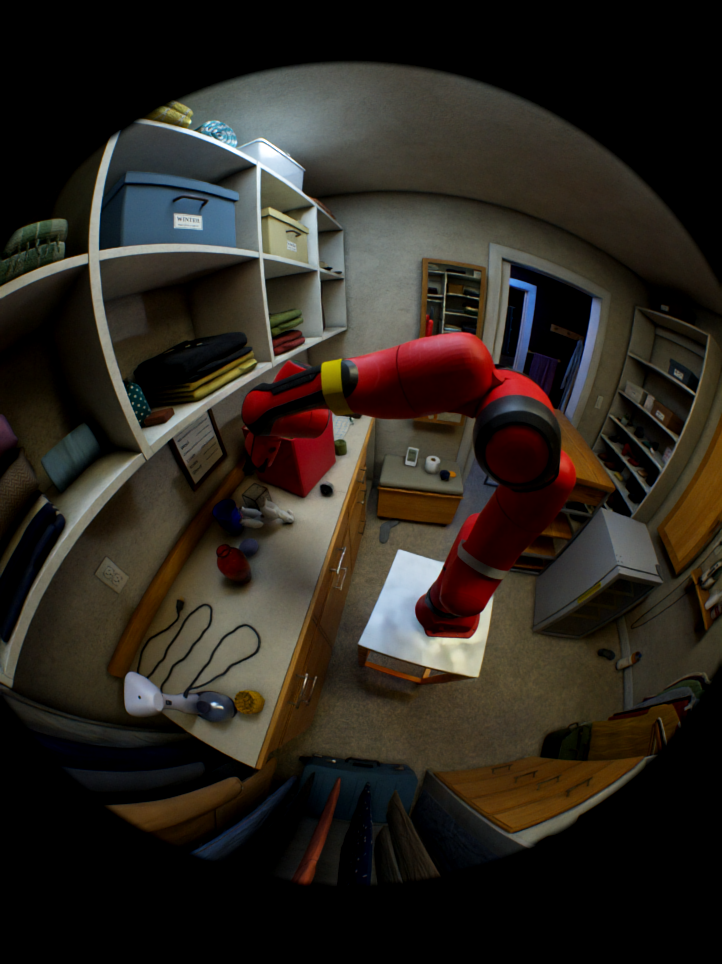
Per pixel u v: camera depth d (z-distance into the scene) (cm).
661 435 75.5
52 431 24.3
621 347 86.3
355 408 32.7
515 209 59.1
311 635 68.5
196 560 73.4
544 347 200.1
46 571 11.7
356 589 154.2
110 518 44.1
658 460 71.0
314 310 97.1
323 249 108.4
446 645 57.8
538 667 91.1
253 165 23.0
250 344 65.3
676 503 53.4
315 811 28.1
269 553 77.5
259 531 84.8
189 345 49.3
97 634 31.3
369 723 84.2
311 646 70.9
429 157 34.5
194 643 49.8
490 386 25.2
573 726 44.1
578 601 79.8
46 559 12.6
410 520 199.6
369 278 120.6
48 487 24.3
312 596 66.0
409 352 26.9
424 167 43.8
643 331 64.2
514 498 29.1
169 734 25.2
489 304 111.7
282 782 49.0
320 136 23.4
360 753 68.7
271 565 73.9
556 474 21.1
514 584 143.7
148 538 58.3
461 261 99.2
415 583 75.7
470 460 196.7
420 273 111.7
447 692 94.4
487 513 35.4
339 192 77.7
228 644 52.0
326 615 87.8
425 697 94.1
